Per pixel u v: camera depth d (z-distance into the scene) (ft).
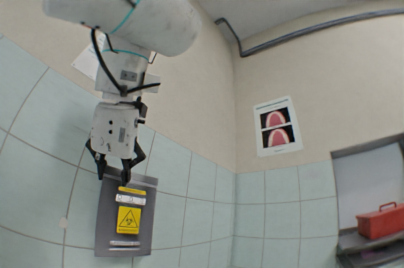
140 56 0.728
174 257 1.390
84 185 0.918
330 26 2.773
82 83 1.050
